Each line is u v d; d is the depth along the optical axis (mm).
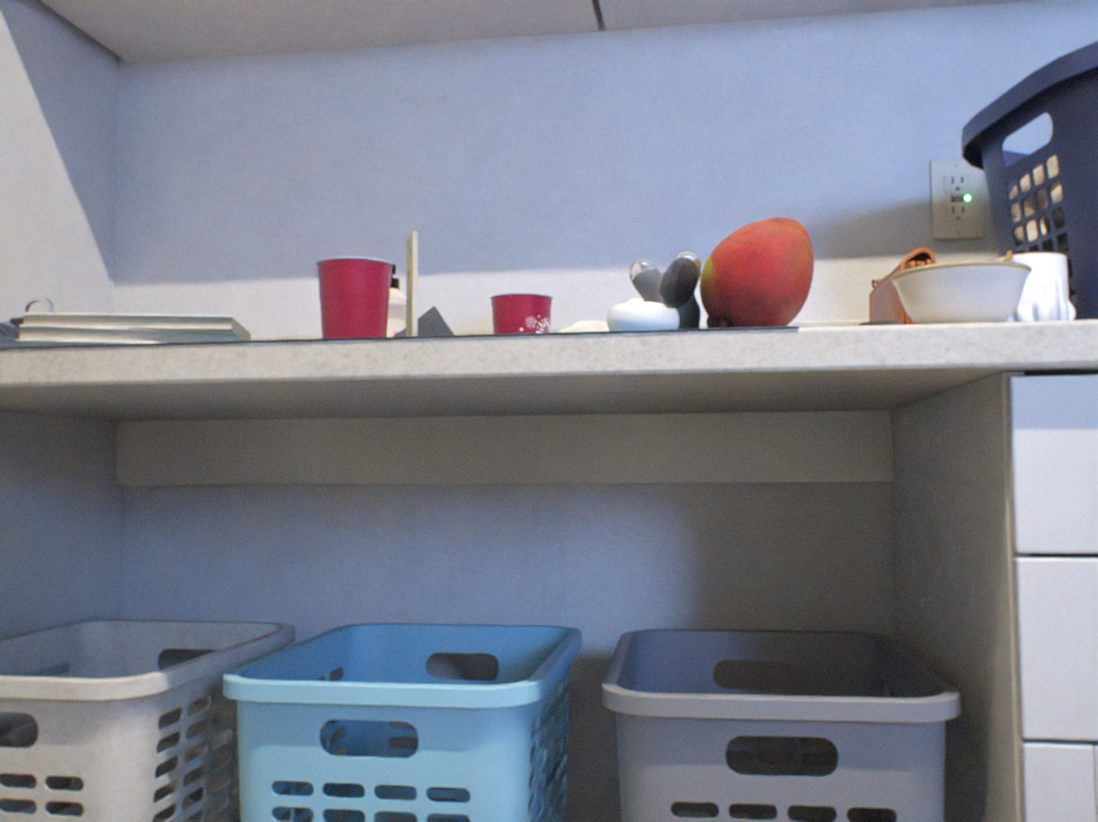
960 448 1068
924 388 1093
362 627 1418
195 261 1661
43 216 1506
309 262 1632
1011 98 1111
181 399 1189
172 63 1689
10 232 1434
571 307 1565
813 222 1519
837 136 1522
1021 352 874
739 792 953
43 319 1100
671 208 1552
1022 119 1133
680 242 1546
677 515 1521
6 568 1379
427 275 1602
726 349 911
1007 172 1176
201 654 1617
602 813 1510
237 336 1179
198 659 1157
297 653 1233
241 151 1661
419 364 952
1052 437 885
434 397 1180
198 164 1671
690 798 959
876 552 1476
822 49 1533
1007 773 915
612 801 1509
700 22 1558
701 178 1548
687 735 960
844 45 1529
